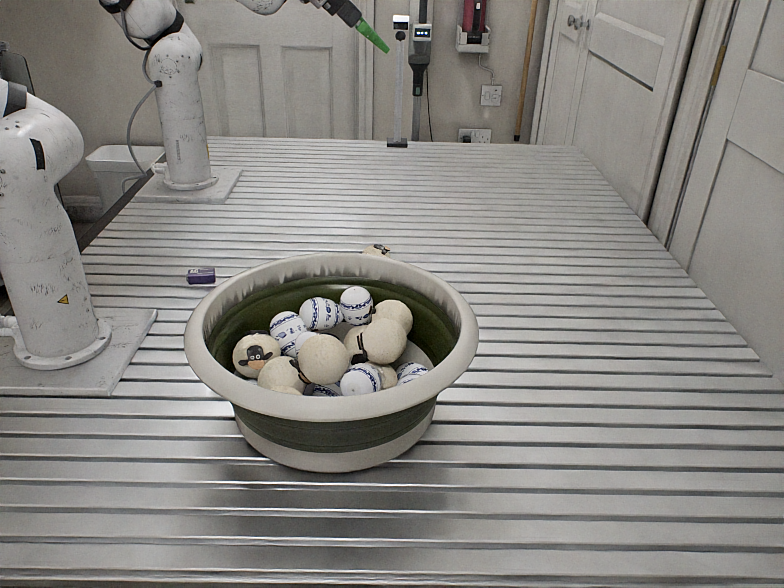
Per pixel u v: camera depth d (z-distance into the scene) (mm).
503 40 2587
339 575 607
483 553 625
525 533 647
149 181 1451
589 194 1496
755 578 612
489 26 2559
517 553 626
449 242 1244
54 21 2540
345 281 892
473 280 1112
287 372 733
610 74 1857
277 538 635
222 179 1475
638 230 1320
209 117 2822
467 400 828
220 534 636
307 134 2867
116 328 927
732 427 804
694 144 1322
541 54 2616
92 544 622
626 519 676
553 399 835
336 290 891
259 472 709
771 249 1070
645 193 1530
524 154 1749
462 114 2743
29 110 785
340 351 716
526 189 1512
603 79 1916
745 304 1143
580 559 622
